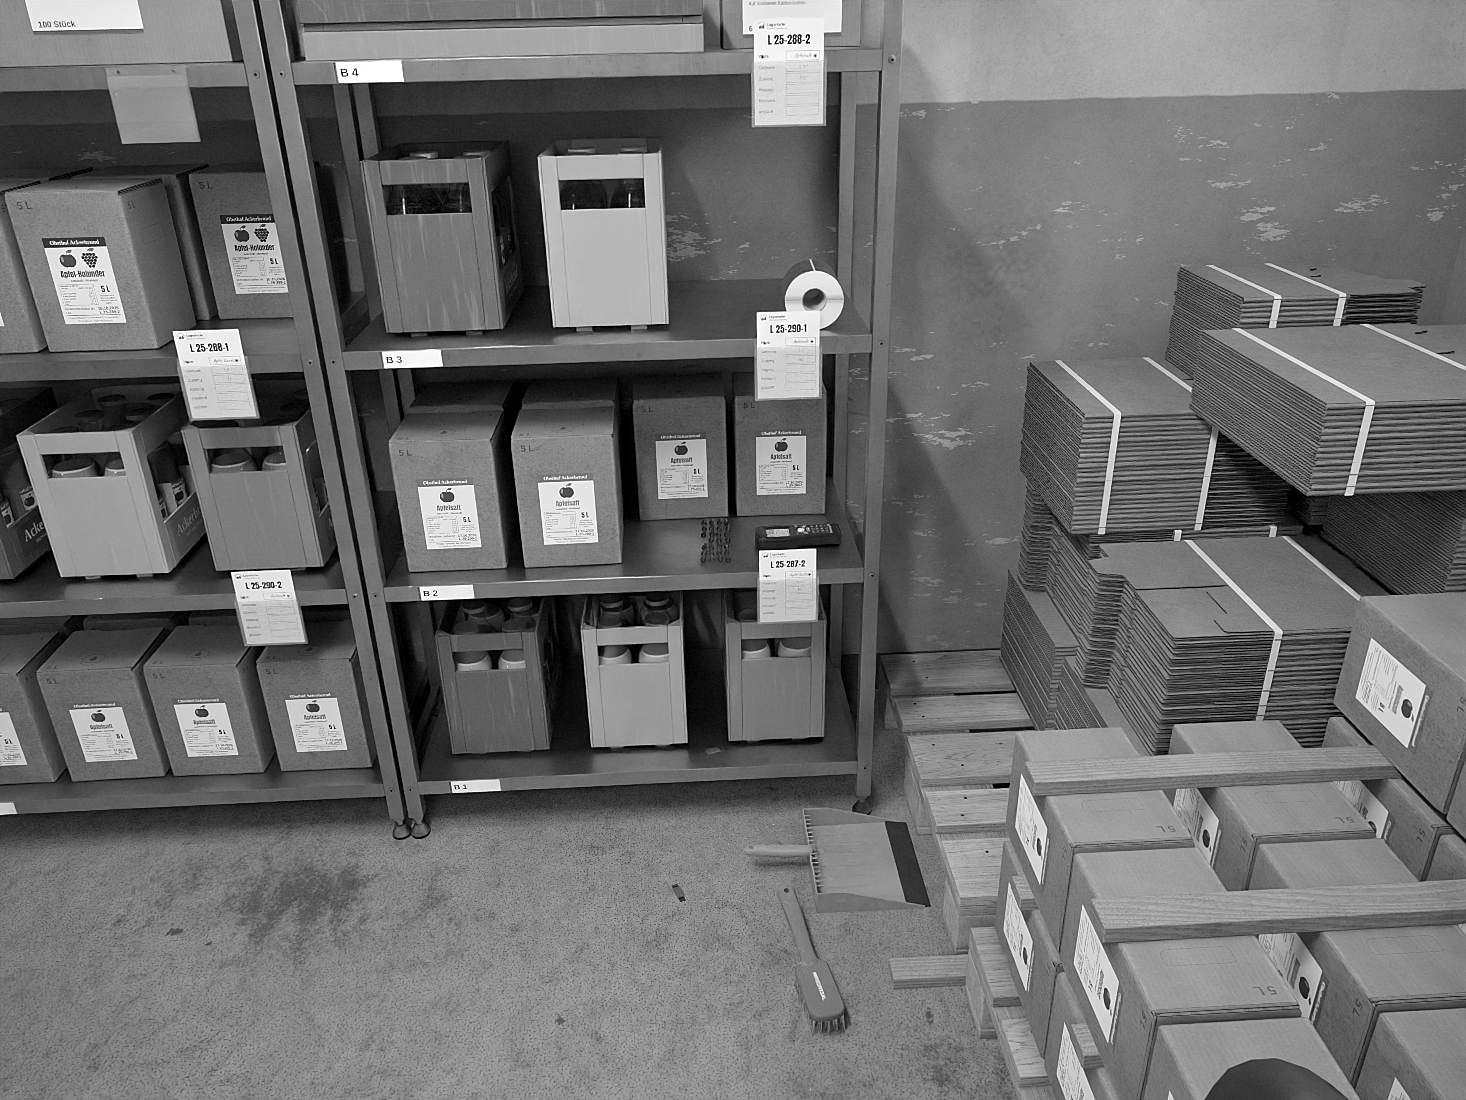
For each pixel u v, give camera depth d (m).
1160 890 1.348
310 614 2.319
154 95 2.086
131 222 1.790
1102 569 1.940
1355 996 1.221
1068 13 2.106
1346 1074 1.244
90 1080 1.758
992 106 2.170
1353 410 1.564
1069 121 2.190
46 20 1.646
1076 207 2.263
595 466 1.999
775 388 1.889
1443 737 1.416
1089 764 1.538
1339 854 1.399
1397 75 2.184
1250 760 1.539
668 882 2.136
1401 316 1.982
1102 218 2.275
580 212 1.825
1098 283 2.333
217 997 1.904
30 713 2.160
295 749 2.226
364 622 2.048
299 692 2.170
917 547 2.580
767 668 2.224
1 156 2.118
